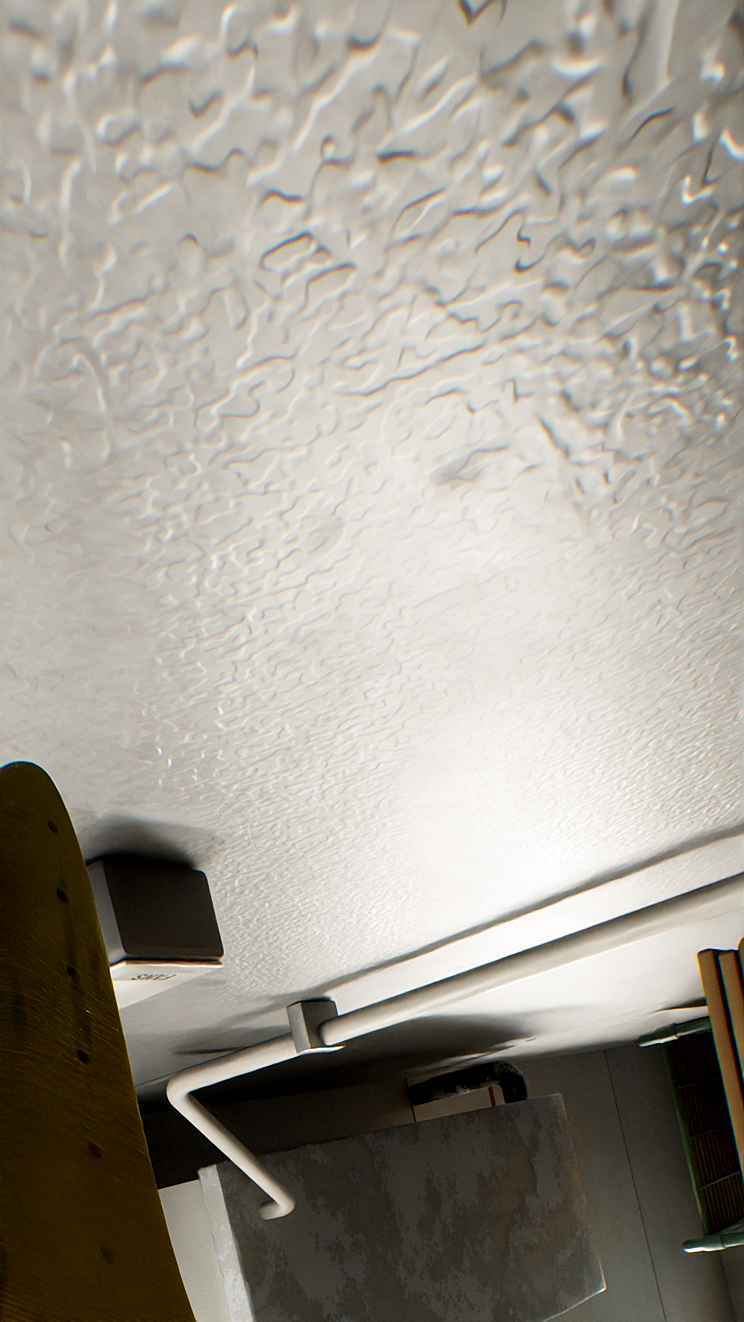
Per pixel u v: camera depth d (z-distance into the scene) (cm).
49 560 28.0
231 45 17.8
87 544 27.7
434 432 26.8
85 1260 8.2
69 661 33.0
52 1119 8.7
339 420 25.5
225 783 45.4
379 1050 170.2
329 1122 223.8
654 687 46.7
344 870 62.7
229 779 45.0
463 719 44.9
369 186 20.2
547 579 35.2
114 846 49.6
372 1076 219.3
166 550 28.7
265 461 26.3
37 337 21.3
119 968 50.8
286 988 95.8
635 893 92.1
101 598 30.2
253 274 21.2
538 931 98.6
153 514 27.2
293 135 19.1
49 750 38.5
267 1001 100.1
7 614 29.9
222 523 28.2
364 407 25.3
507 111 19.9
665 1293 344.8
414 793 52.4
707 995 29.0
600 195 21.9
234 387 23.7
